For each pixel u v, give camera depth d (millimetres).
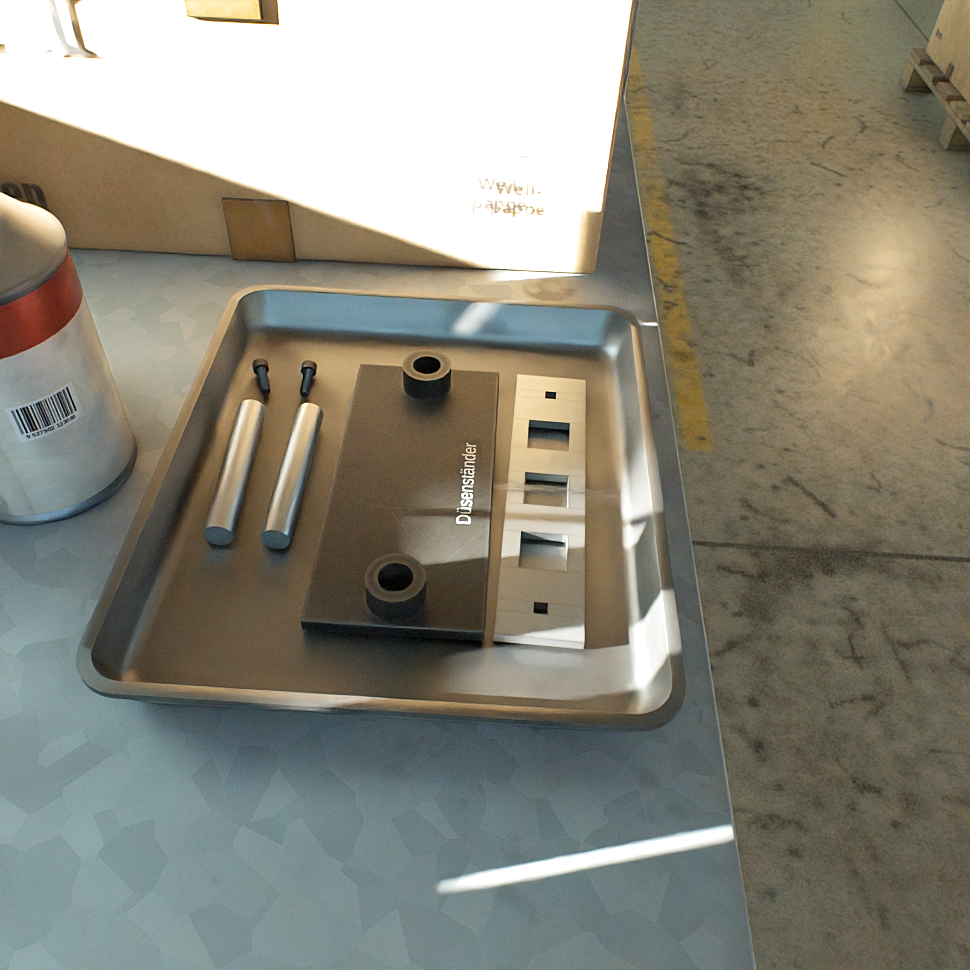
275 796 374
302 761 385
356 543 457
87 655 384
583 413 538
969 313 2589
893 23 4305
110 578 413
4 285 383
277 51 549
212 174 610
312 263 659
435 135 585
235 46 548
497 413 547
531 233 637
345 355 581
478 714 371
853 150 3312
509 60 549
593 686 415
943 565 1913
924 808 1528
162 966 328
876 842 1484
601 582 458
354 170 605
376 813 371
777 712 1648
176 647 421
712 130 3386
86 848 356
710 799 381
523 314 584
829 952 1361
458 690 411
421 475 493
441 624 424
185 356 577
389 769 384
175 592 443
